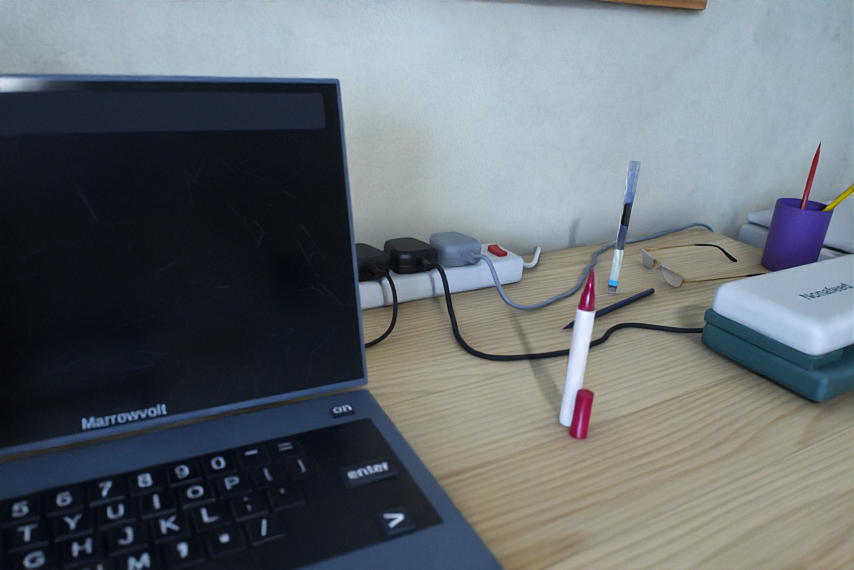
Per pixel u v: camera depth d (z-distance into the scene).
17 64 0.514
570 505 0.410
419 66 0.690
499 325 0.643
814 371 0.533
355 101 0.668
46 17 0.513
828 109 1.100
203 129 0.426
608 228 0.930
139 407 0.420
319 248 0.466
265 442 0.422
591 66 0.808
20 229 0.385
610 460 0.455
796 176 1.124
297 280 0.460
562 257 0.839
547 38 0.760
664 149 0.930
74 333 0.401
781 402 0.541
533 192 0.834
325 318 0.471
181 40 0.567
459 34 0.700
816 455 0.475
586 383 0.550
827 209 0.800
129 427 0.419
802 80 1.035
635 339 0.633
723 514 0.411
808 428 0.507
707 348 0.624
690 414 0.516
